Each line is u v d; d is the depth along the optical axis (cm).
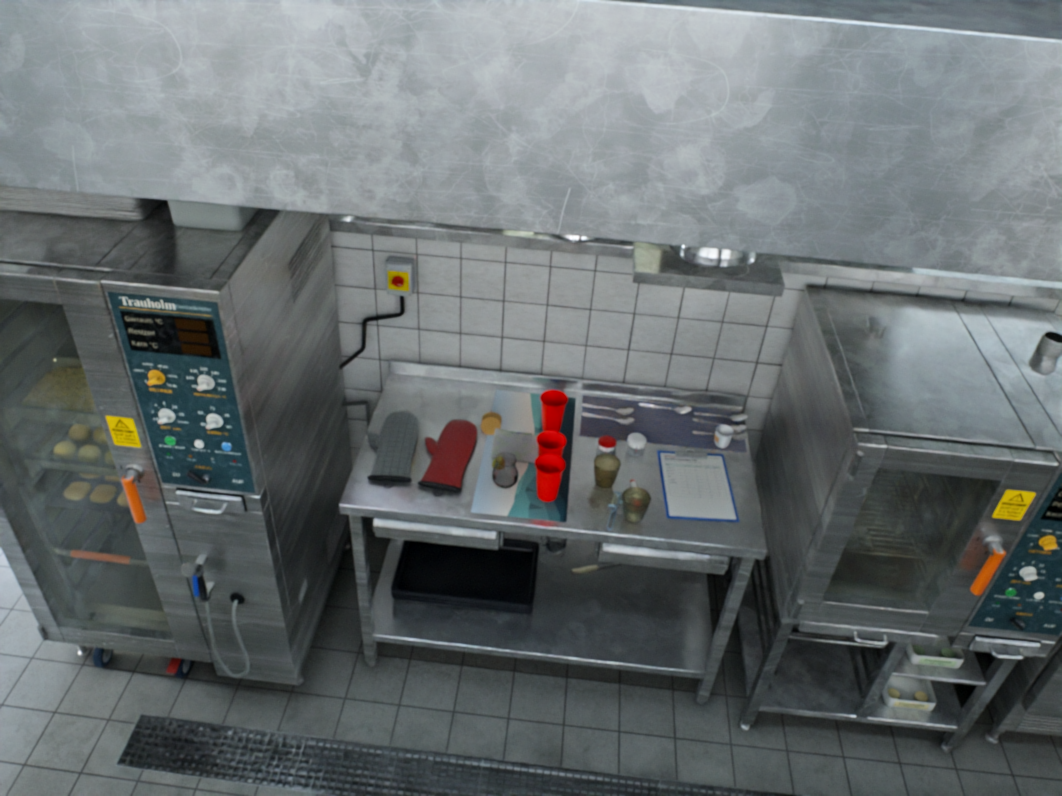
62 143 135.9
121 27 123.5
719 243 135.0
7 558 265.1
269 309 228.3
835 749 298.8
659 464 282.0
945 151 122.3
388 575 326.3
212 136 132.6
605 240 274.0
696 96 121.3
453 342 307.7
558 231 136.7
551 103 124.1
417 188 134.6
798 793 285.2
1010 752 300.5
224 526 244.6
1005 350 246.8
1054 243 129.1
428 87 124.5
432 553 330.6
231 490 234.9
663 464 282.0
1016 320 261.1
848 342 246.0
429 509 260.8
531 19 117.2
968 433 214.8
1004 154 121.7
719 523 262.1
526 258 283.6
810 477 245.4
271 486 244.5
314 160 133.4
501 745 294.3
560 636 307.8
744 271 262.2
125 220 220.2
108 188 140.1
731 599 272.5
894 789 287.7
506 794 281.6
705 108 122.2
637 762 291.6
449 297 296.1
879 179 125.9
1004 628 246.3
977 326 256.8
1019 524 220.8
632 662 300.4
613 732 300.3
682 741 298.7
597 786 290.5
